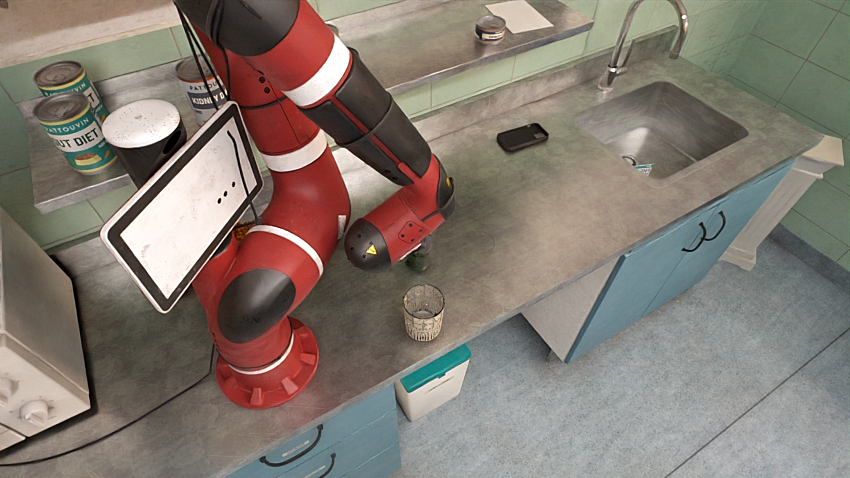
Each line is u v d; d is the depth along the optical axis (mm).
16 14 781
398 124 600
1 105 854
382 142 594
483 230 1233
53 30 820
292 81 507
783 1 1948
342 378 977
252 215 1268
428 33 1083
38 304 897
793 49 1985
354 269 1154
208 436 903
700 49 1976
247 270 695
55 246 1085
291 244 718
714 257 1923
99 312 1078
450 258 1175
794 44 1974
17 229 951
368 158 615
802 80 2001
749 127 1507
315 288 1119
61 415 892
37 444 893
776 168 1519
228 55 625
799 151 1443
